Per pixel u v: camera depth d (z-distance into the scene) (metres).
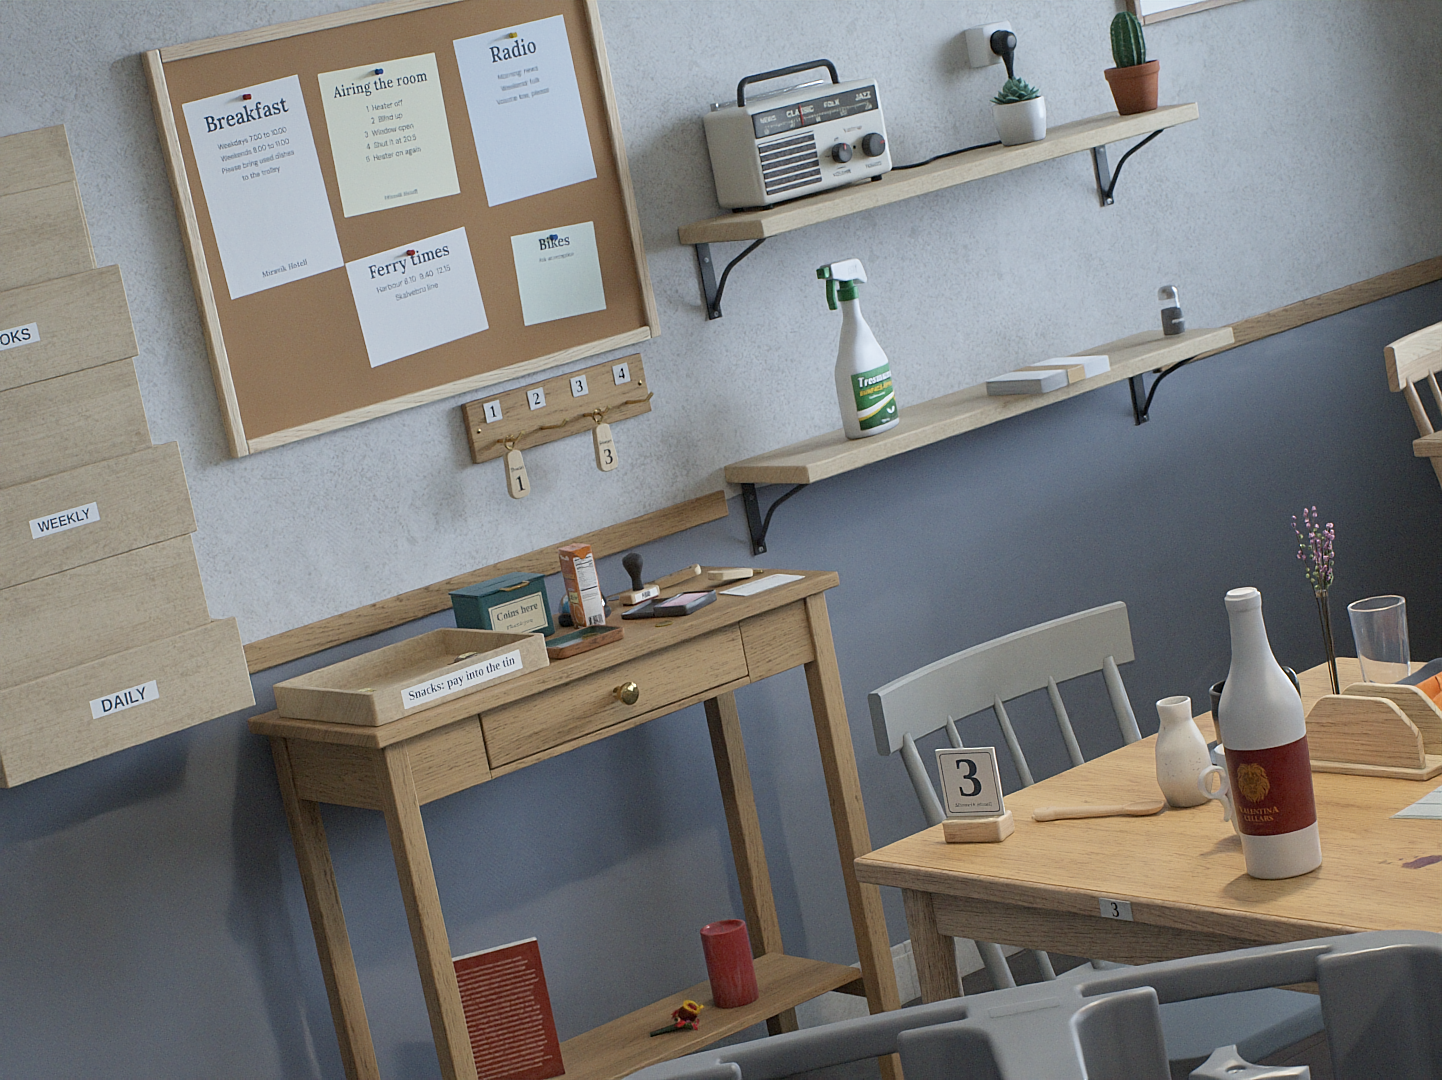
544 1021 4.977
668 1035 5.082
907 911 3.789
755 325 5.389
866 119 5.338
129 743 4.577
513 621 4.970
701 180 5.306
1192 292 5.970
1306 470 6.175
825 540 5.505
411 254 4.967
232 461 4.838
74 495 4.557
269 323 4.845
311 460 4.916
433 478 5.044
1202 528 6.024
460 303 5.036
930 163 5.501
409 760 4.656
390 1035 5.063
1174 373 5.956
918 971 3.806
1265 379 6.095
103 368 4.624
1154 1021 2.960
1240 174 6.022
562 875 5.234
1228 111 5.994
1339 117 6.166
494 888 5.159
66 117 4.647
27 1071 4.707
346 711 4.675
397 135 4.952
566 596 5.051
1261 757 3.387
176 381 4.775
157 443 4.764
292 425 4.879
